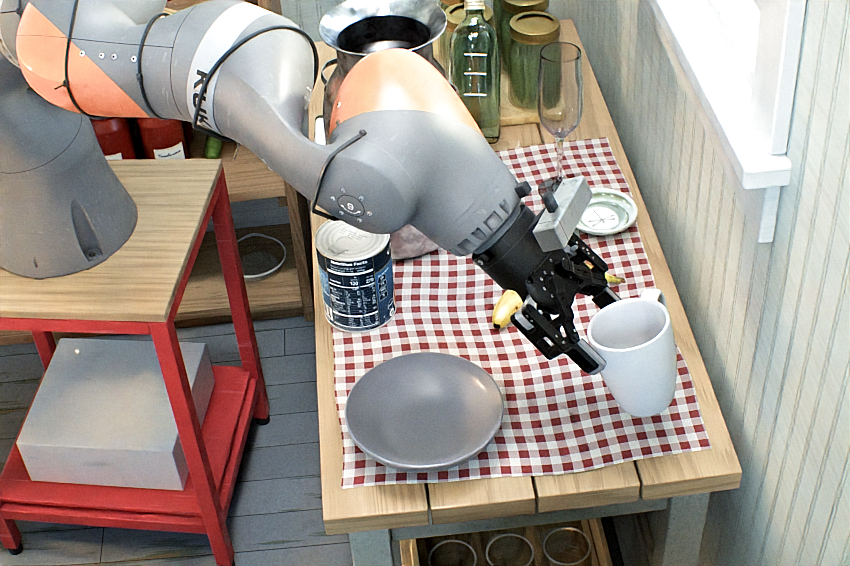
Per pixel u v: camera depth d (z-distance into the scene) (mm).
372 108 1130
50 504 2078
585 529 1817
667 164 1588
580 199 1171
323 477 1310
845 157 970
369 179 1113
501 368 1420
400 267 1566
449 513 1276
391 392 1369
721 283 1387
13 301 1771
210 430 2190
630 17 1704
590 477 1289
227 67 1182
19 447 2054
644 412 1241
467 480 1296
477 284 1534
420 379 1378
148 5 1287
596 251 1569
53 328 1773
